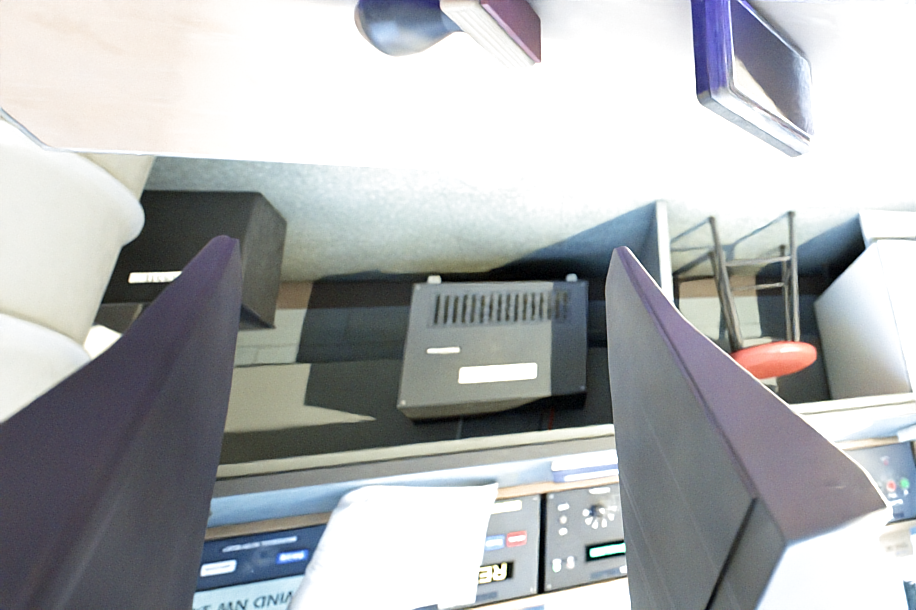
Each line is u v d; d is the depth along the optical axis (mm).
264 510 1373
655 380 114
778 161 452
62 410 66
